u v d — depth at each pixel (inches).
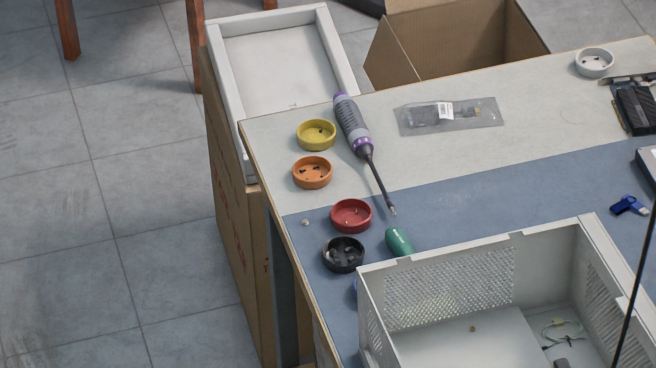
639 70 119.36
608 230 106.83
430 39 146.19
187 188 157.80
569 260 99.66
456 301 99.18
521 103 117.05
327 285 104.03
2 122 166.38
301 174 111.98
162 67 172.25
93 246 152.25
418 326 99.66
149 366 140.82
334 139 114.35
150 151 162.12
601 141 113.61
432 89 118.64
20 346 143.18
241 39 139.26
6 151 162.95
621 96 115.86
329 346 100.40
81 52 174.72
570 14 176.49
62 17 169.87
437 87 118.79
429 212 108.76
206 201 156.30
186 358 141.33
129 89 169.66
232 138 131.03
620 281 93.19
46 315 145.85
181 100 167.98
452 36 146.71
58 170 160.50
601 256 94.87
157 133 164.17
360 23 176.76
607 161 111.90
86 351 142.42
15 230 154.29
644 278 103.45
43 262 150.92
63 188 158.49
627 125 114.56
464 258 96.92
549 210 108.46
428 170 112.03
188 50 174.29
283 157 113.63
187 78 170.68
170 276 148.90
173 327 144.13
